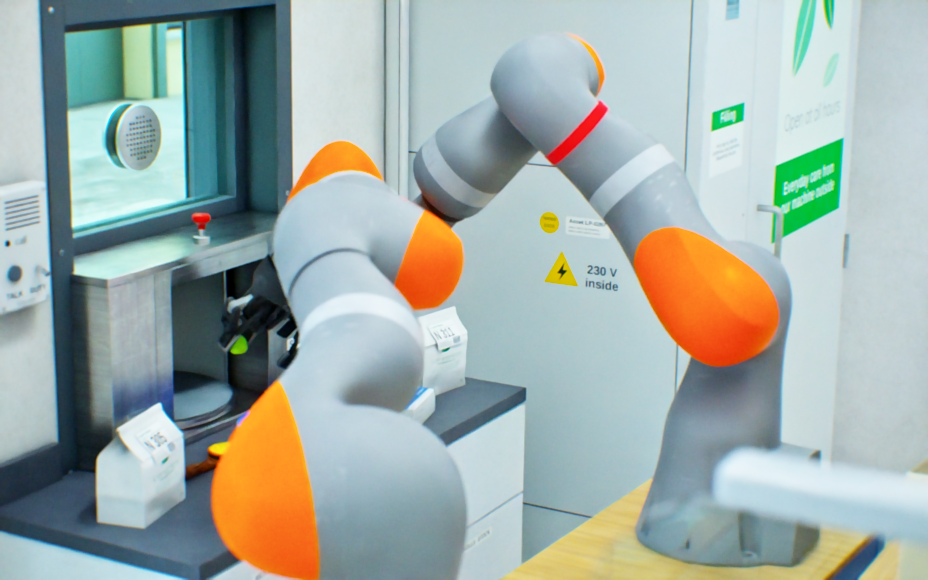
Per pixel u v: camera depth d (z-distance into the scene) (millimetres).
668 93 3040
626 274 3151
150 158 2839
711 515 2408
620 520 2574
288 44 2996
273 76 2988
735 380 2445
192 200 2997
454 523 1614
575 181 2458
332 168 2308
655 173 2411
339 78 3161
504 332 3306
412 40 3281
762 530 2411
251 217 3006
